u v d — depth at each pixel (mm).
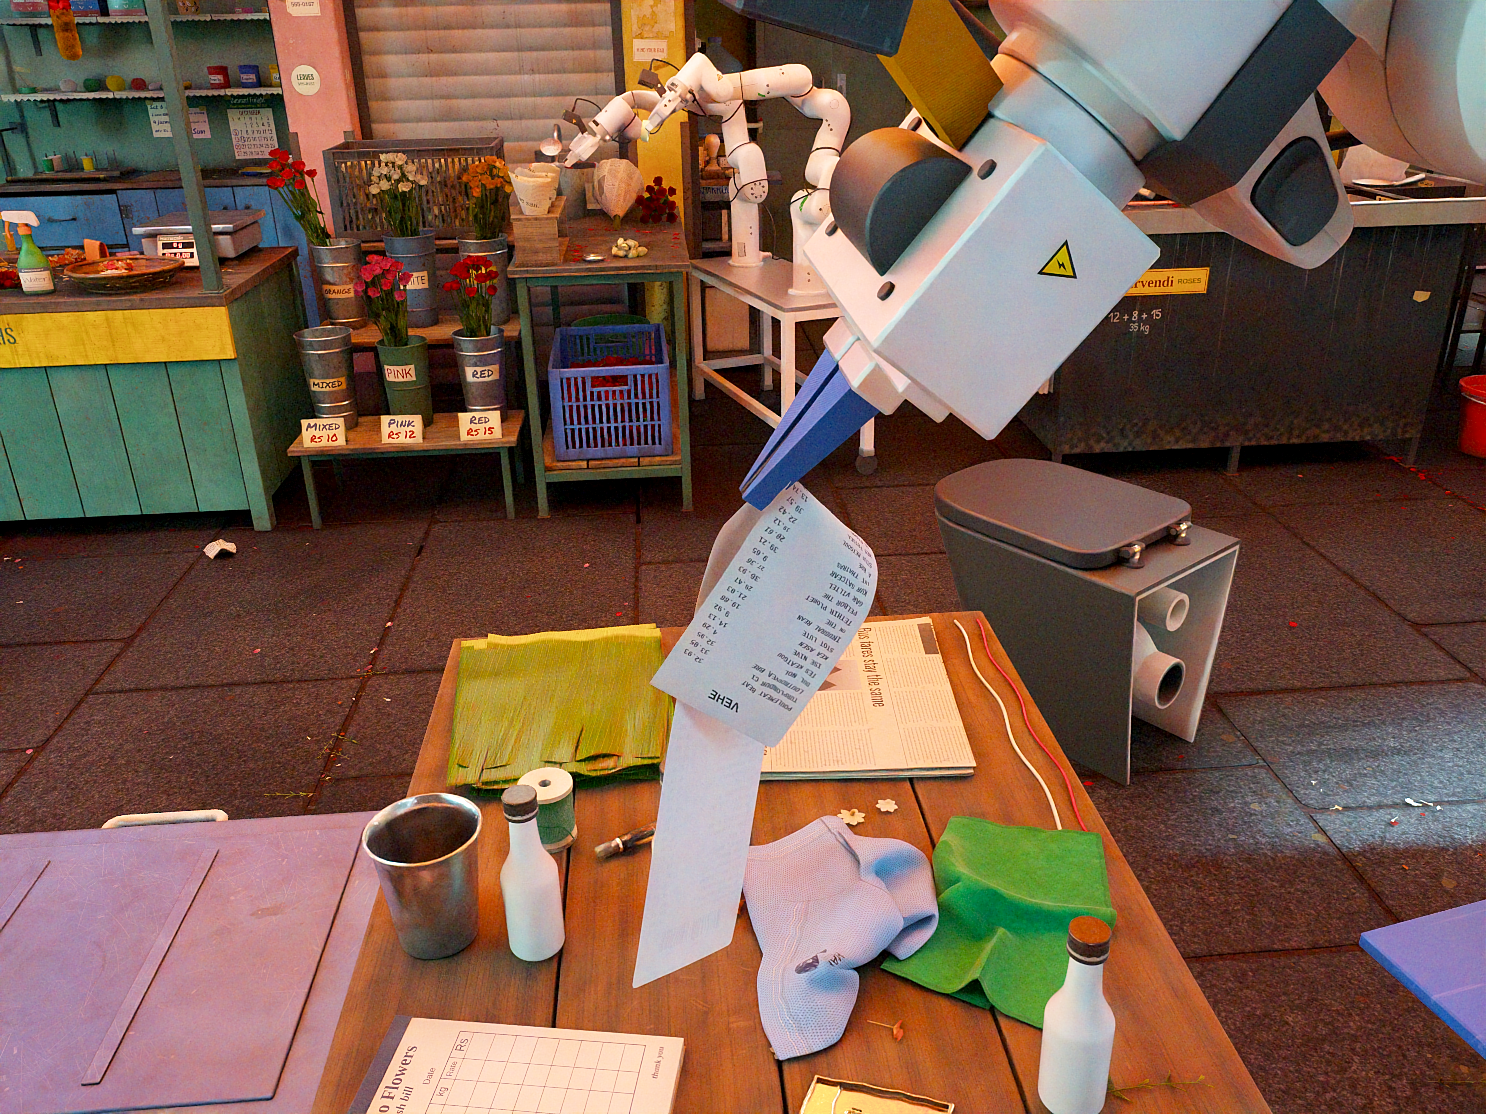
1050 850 888
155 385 3368
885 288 344
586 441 3639
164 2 3003
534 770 916
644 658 1142
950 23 337
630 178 4086
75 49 2967
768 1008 748
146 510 3517
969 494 2422
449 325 3811
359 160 3756
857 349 385
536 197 3279
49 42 5251
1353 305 3627
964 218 329
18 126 5376
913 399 347
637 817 941
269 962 1048
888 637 1182
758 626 423
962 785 972
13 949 1069
